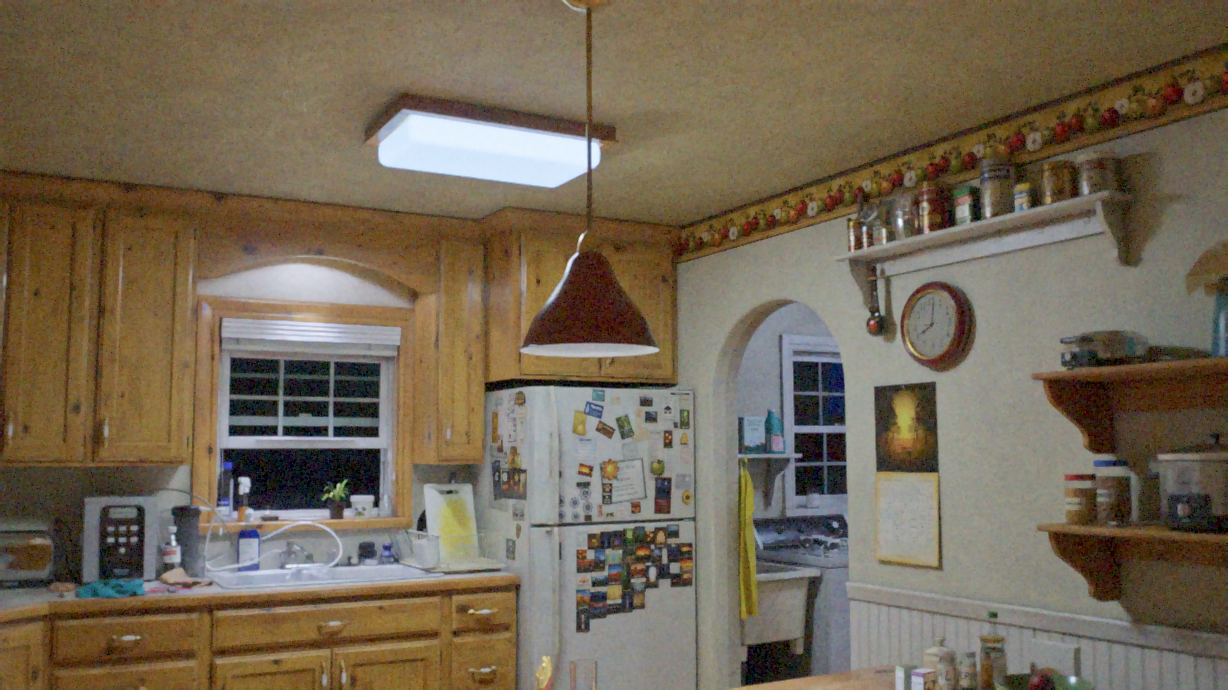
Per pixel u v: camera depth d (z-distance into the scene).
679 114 3.227
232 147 3.528
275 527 4.435
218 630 3.740
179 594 3.698
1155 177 2.796
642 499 4.515
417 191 4.161
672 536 4.570
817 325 6.063
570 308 2.193
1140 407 2.789
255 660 3.794
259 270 4.540
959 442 3.364
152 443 3.965
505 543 4.505
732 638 4.544
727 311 4.518
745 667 4.993
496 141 3.179
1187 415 2.689
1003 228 3.191
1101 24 2.520
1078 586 2.951
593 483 4.405
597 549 4.387
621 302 2.228
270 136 3.411
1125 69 2.822
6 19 2.436
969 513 3.314
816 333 6.054
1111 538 2.830
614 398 4.490
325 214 4.365
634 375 4.702
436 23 2.521
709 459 4.587
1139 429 2.809
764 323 5.874
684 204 4.413
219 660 3.738
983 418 3.283
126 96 2.999
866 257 3.673
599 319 2.171
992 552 3.226
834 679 3.052
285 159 3.683
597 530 4.392
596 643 4.346
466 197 4.267
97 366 3.907
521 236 4.489
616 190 4.170
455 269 4.648
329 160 3.704
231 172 3.844
